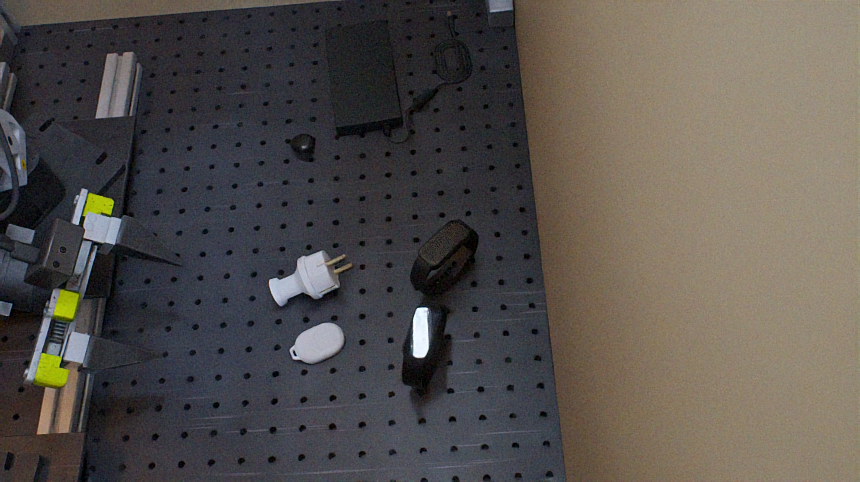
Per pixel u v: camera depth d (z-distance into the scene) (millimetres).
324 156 906
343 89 924
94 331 814
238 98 952
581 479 614
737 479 236
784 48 182
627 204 369
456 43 960
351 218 867
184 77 973
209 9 1017
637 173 344
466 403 766
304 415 772
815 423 178
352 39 957
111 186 863
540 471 733
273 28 998
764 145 197
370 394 777
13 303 695
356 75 932
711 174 241
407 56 967
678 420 301
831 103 160
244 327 818
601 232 446
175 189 900
